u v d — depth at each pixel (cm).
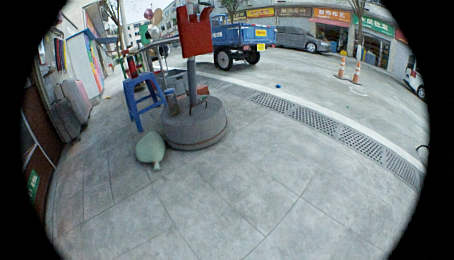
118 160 89.3
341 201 51.7
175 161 86.2
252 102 141.5
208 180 73.6
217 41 219.3
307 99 141.4
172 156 89.9
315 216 49.9
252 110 128.3
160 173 79.0
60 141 107.1
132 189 69.5
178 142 89.0
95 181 72.6
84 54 182.9
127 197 65.1
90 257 31.6
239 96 155.7
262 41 213.8
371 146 75.7
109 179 75.0
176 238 49.0
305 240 42.5
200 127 84.4
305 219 50.0
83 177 74.8
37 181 43.3
